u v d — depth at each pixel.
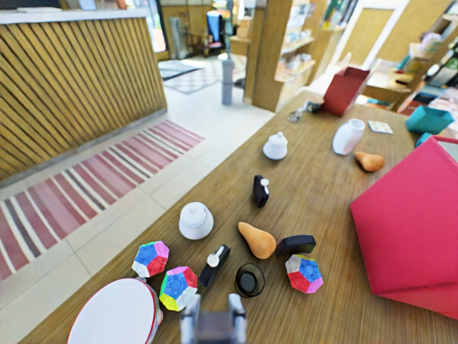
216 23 4.424
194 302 0.180
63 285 0.993
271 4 1.793
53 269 1.048
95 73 1.541
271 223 0.498
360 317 0.356
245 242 0.457
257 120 2.388
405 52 3.770
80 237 1.188
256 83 2.432
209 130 2.173
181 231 0.436
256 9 1.877
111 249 1.140
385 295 0.359
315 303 0.370
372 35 3.806
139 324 0.305
